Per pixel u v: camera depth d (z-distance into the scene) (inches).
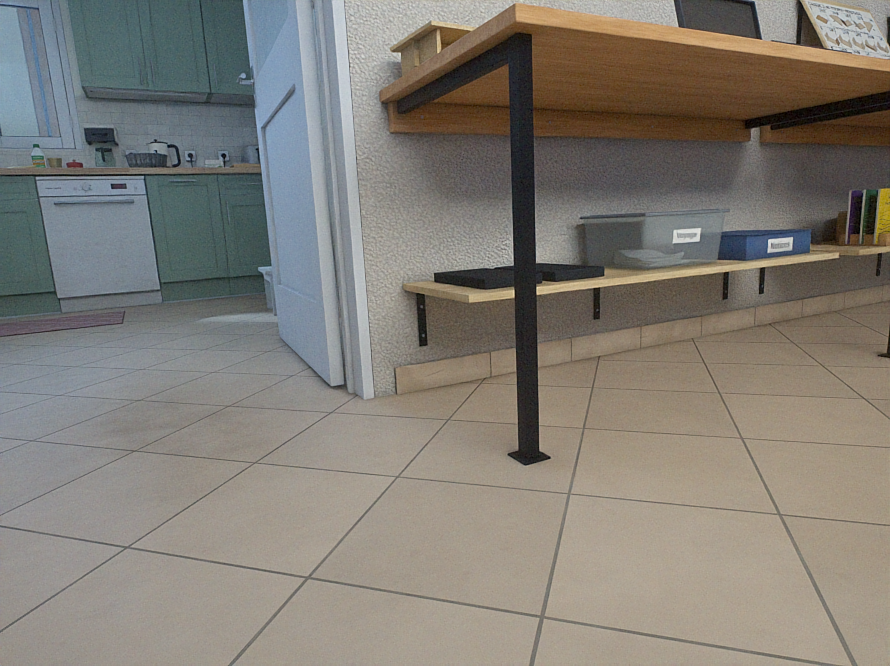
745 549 29.89
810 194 88.37
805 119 75.58
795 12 80.50
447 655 23.60
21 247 138.13
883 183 97.12
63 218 140.32
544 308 68.14
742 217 81.93
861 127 89.73
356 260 56.58
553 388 59.90
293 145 68.36
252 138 178.91
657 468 39.89
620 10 66.64
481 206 62.12
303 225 68.99
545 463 41.64
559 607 26.16
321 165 59.57
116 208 145.10
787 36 80.49
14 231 137.04
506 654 23.49
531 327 40.48
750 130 78.12
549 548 30.88
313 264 64.05
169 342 97.39
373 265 57.47
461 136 59.76
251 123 178.12
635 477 38.70
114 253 146.39
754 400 52.98
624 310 74.14
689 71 49.01
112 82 149.66
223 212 157.32
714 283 81.33
